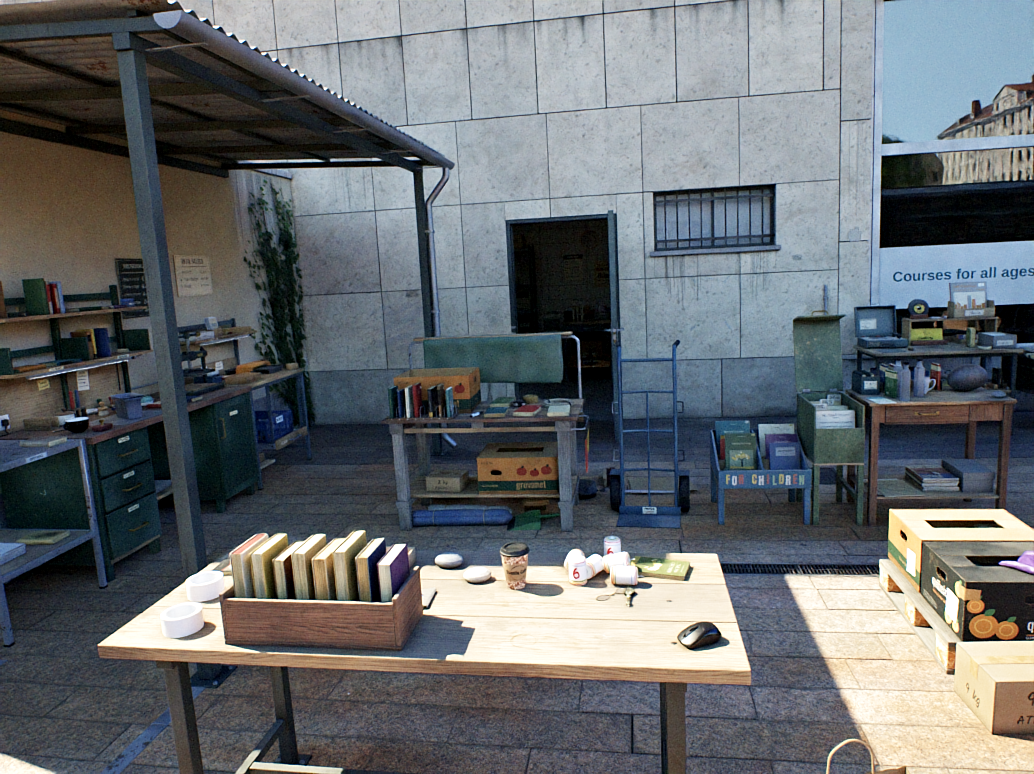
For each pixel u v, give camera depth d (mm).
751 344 7356
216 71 3147
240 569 1782
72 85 3721
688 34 6972
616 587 1986
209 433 5139
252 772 2170
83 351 4502
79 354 4510
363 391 8097
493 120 7392
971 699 2536
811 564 3841
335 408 8184
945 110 7032
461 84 7384
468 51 7323
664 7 6982
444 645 1724
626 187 7297
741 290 7285
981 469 4322
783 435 4620
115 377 5042
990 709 2413
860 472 4297
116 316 5054
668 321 7448
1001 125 10095
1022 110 6917
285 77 3239
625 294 7473
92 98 3663
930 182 10334
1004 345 6104
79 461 3978
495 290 7677
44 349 4435
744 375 7417
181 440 2840
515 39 7231
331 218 7829
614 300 6439
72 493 4020
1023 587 2658
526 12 7172
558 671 1620
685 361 7488
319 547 1830
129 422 4292
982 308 6473
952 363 7073
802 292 7196
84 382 4751
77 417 4449
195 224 6110
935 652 2893
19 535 3931
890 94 7086
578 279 11571
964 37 6902
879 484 4486
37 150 4469
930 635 3023
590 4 7065
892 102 7095
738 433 4599
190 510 2885
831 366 4714
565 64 7194
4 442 3904
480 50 7301
